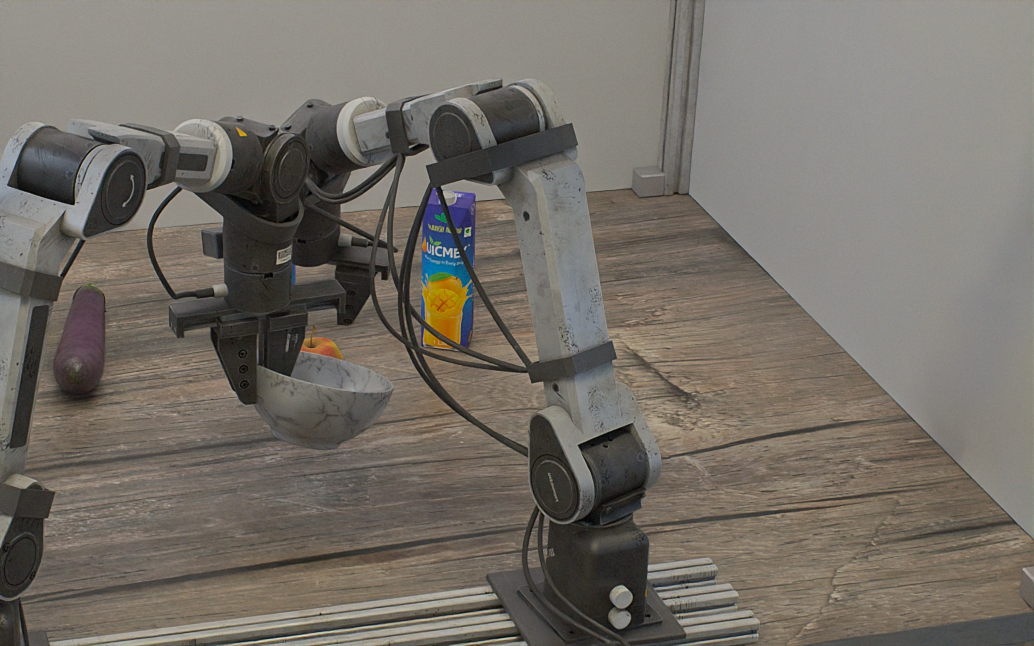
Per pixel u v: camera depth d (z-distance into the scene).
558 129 2.170
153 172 2.088
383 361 2.703
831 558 2.397
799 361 2.753
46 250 1.994
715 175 3.057
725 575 2.361
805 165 2.830
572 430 2.167
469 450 2.544
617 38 3.056
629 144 3.117
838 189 2.760
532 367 2.180
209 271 2.875
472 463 2.521
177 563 2.331
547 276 2.148
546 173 2.137
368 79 2.977
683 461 2.546
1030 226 2.399
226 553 2.350
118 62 2.875
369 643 2.194
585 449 2.176
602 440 2.191
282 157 2.238
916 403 2.639
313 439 2.366
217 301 2.316
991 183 2.459
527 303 2.844
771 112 2.898
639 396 2.663
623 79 3.080
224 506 2.424
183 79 2.907
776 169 2.899
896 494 2.509
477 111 2.145
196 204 2.973
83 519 2.390
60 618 2.241
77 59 2.859
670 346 2.769
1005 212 2.439
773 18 2.871
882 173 2.664
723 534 2.426
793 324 2.832
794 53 2.830
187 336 2.731
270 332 2.330
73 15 2.838
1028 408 2.432
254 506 2.427
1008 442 2.472
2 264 1.991
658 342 2.776
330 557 2.353
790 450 2.577
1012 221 2.429
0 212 2.007
